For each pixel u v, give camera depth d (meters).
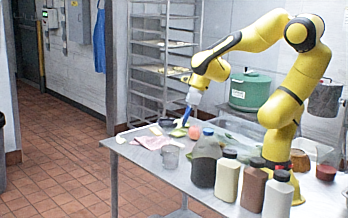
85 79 4.960
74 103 5.333
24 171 3.394
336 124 3.533
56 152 3.818
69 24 4.777
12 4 6.533
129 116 4.274
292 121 1.381
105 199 2.979
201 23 3.784
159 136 1.963
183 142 1.919
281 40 3.820
